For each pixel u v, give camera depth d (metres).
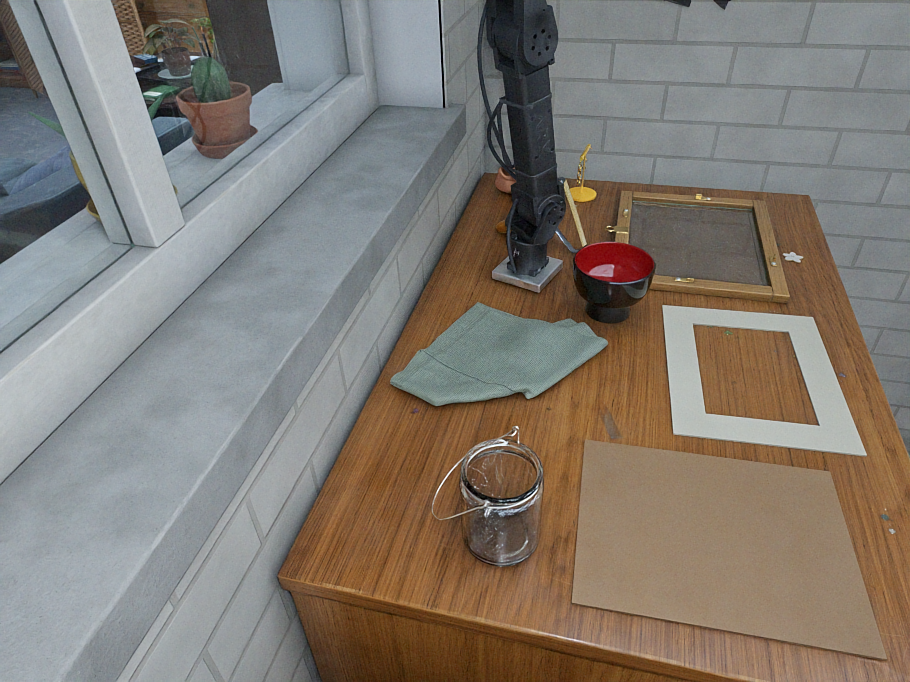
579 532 0.698
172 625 0.521
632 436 0.808
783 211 1.252
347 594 0.660
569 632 0.615
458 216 1.296
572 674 0.672
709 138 1.331
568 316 1.010
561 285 1.078
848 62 1.191
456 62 1.136
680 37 1.232
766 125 1.290
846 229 1.377
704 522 0.703
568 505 0.730
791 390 0.863
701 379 0.886
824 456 0.773
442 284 1.093
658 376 0.894
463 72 1.191
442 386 0.872
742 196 1.308
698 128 1.324
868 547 0.676
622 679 0.653
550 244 1.185
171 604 0.516
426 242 1.095
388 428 0.833
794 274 1.080
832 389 0.859
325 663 0.809
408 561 0.681
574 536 0.698
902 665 0.582
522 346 0.925
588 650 0.611
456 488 0.754
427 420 0.842
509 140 1.437
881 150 1.267
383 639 0.729
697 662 0.590
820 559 0.664
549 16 0.819
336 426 0.806
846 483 0.741
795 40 1.190
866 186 1.315
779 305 1.013
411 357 0.944
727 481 0.745
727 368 0.902
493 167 1.485
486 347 0.939
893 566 0.658
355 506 0.738
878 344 1.522
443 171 1.143
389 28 1.060
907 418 1.627
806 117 1.264
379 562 0.681
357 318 0.829
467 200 1.356
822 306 1.008
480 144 1.410
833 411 0.827
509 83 0.896
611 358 0.927
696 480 0.747
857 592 0.634
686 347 0.937
